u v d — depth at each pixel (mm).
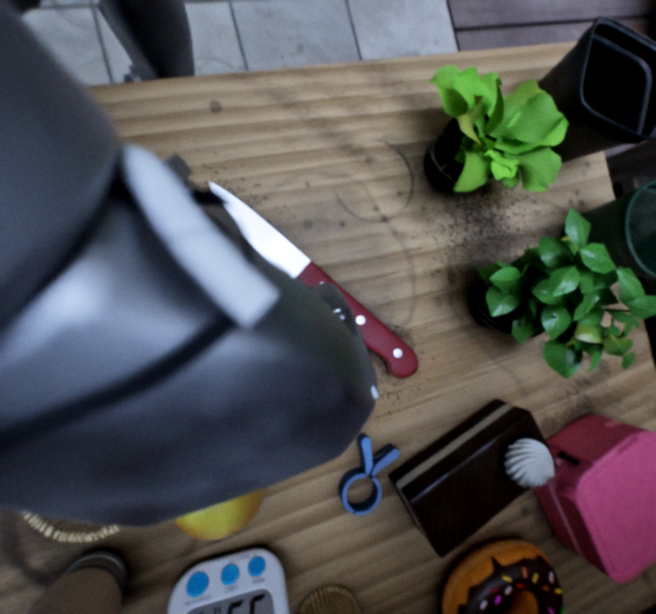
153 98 264
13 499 64
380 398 297
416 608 298
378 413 297
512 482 276
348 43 1153
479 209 326
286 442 75
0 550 233
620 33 274
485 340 323
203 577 245
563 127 247
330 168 294
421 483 266
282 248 276
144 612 251
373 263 300
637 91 298
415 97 315
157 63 496
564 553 334
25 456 54
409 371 293
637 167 765
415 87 315
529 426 281
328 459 91
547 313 230
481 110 238
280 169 285
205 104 273
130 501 78
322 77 296
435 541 259
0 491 60
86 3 978
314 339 70
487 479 271
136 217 53
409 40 1205
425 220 313
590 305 208
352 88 301
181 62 524
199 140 271
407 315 306
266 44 1090
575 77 266
